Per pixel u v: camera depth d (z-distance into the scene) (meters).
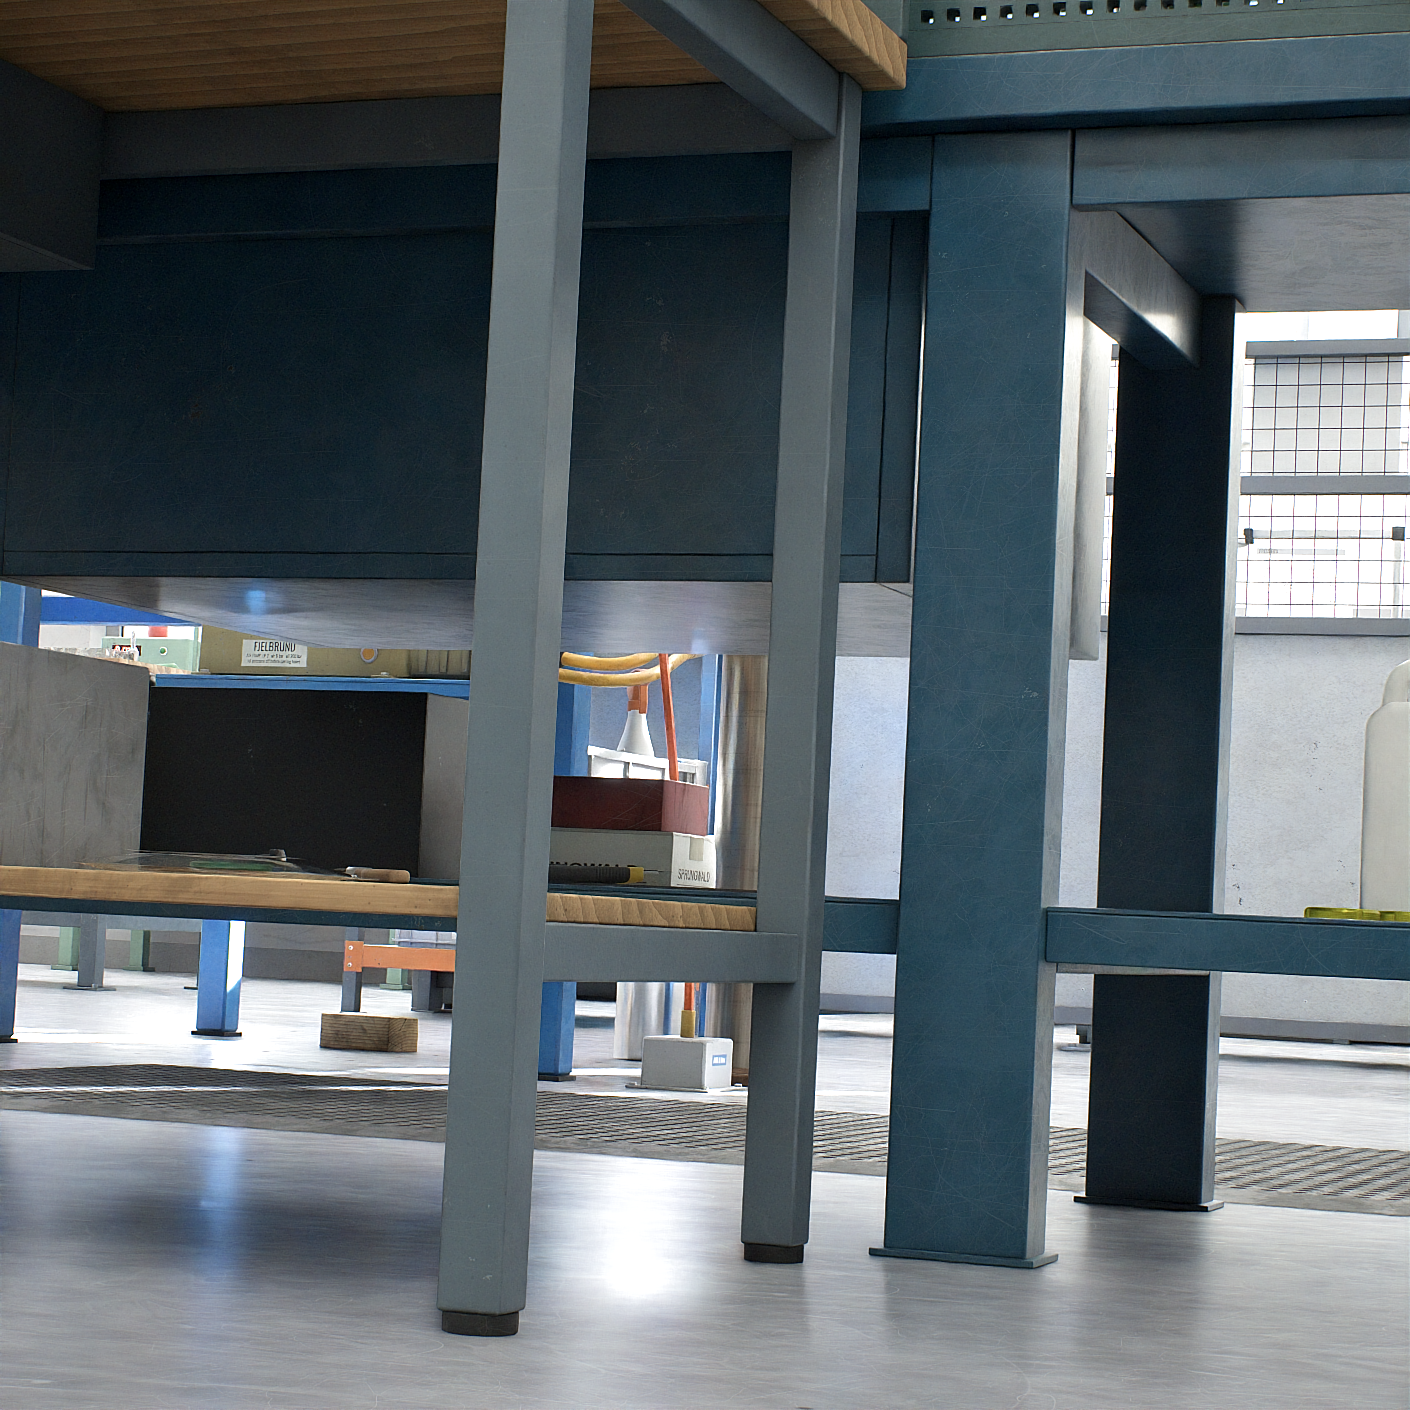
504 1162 1.806
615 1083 4.754
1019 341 2.397
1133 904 2.971
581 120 1.874
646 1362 1.730
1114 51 2.359
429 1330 1.819
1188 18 2.348
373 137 2.478
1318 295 2.969
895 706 7.503
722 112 2.377
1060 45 2.380
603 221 2.532
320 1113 3.570
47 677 2.175
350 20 2.265
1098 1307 2.102
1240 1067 6.736
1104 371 3.056
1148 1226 2.738
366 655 4.778
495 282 1.853
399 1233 2.363
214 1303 1.894
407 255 2.651
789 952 2.272
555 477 1.849
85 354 2.751
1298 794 7.156
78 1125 3.323
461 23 2.259
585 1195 2.772
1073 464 2.422
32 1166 2.791
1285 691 7.185
